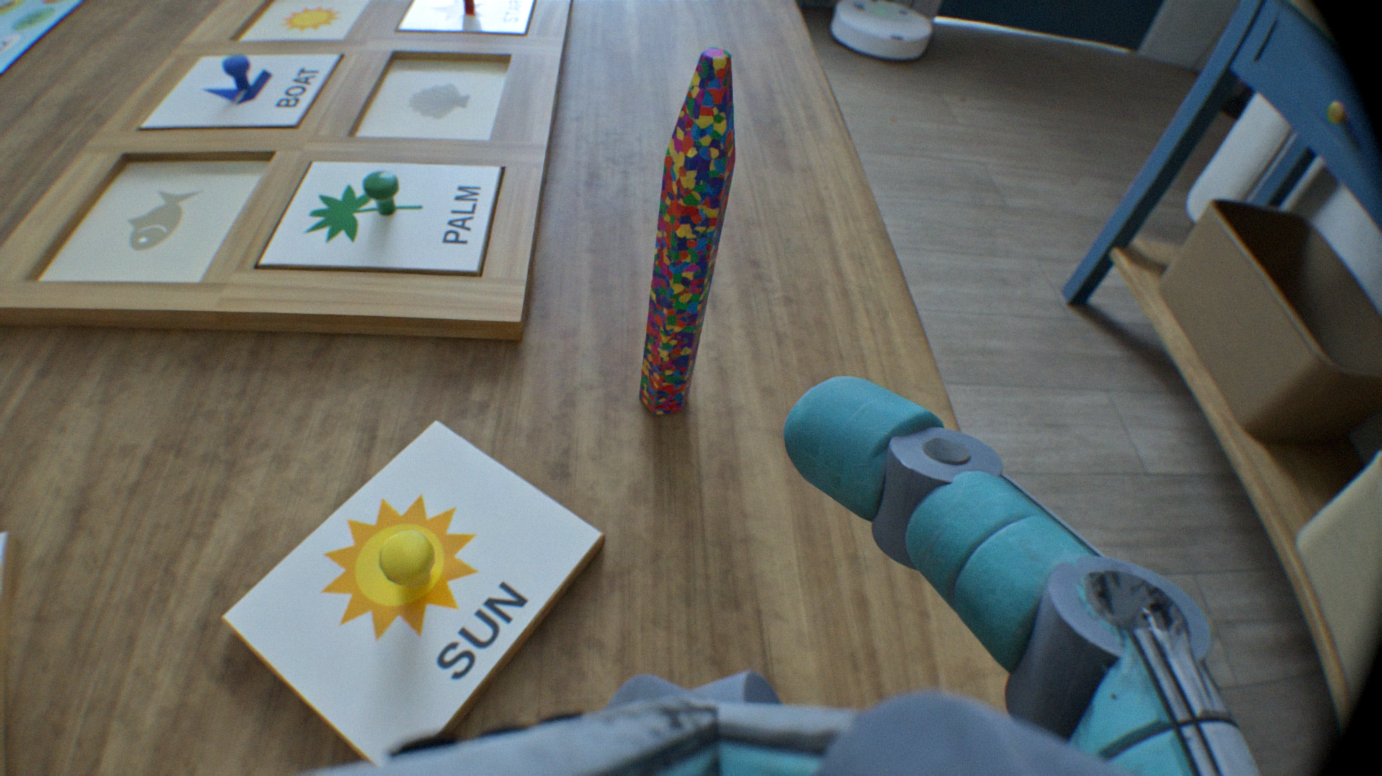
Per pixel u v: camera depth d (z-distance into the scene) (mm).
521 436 233
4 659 168
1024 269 1515
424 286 260
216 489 211
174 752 162
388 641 180
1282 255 1174
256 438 225
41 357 238
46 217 273
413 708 170
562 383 249
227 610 188
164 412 228
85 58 389
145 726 165
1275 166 1183
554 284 282
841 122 384
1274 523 921
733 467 232
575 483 223
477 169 308
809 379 259
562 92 381
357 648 178
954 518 86
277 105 334
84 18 429
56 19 424
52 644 175
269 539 203
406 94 360
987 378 1292
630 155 345
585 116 366
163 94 341
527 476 224
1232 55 976
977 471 92
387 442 228
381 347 254
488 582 193
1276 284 1195
